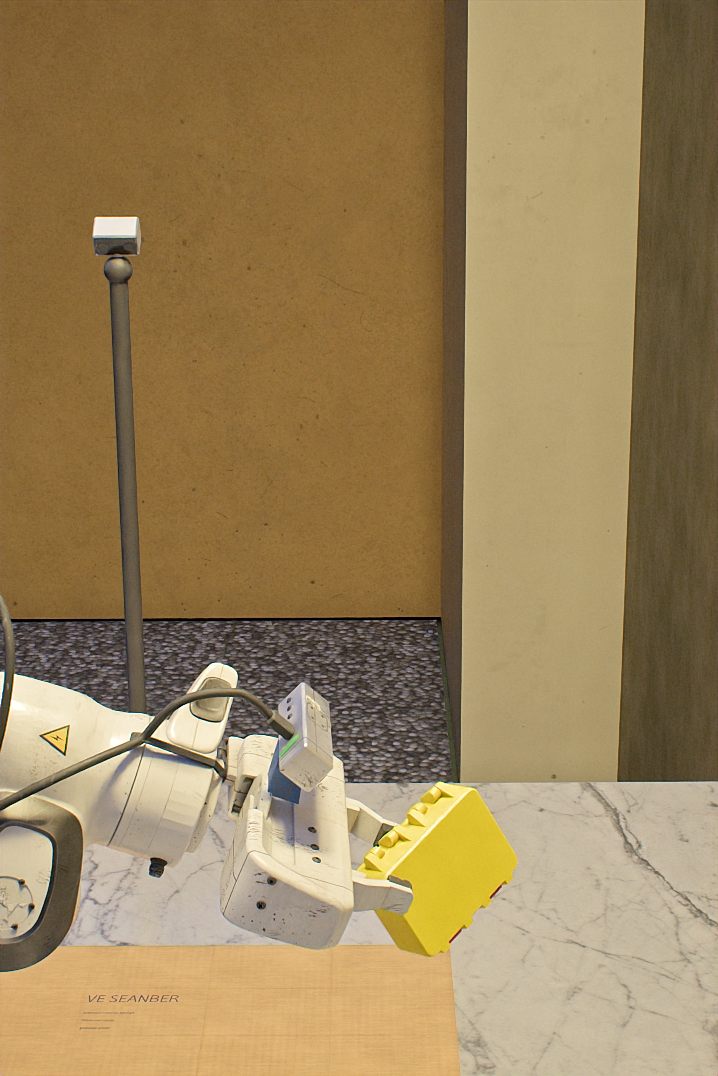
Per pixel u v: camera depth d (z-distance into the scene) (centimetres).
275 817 125.2
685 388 319.0
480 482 389.6
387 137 476.0
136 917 179.9
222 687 126.1
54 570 510.4
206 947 173.9
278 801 127.3
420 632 505.5
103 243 184.4
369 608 513.5
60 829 119.5
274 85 472.2
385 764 427.9
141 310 489.2
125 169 478.4
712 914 179.7
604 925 177.9
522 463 388.4
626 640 393.7
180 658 489.1
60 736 120.6
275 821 124.8
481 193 372.0
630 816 199.3
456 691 426.1
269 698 464.0
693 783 206.6
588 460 388.2
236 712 456.0
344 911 118.3
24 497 504.3
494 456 388.0
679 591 326.4
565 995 166.5
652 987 167.6
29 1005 164.7
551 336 380.5
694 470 310.8
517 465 388.5
